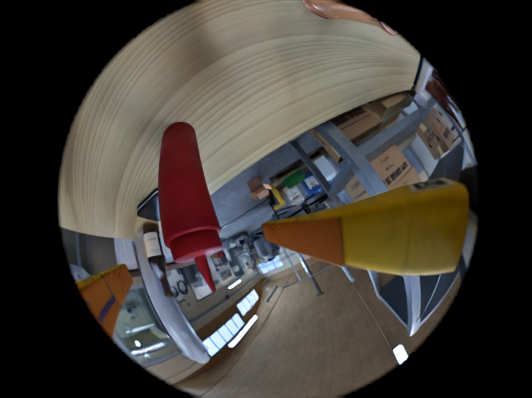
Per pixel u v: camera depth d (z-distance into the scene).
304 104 0.203
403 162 0.298
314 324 3.376
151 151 0.137
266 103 0.174
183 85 0.089
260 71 0.117
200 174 0.114
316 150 2.075
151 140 0.123
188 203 0.086
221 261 6.748
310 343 2.351
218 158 0.238
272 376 1.046
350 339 1.648
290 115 0.219
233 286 5.810
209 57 0.072
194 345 0.157
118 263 0.510
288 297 6.351
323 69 0.132
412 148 1.389
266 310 5.953
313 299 5.150
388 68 0.101
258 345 3.050
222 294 5.156
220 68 0.093
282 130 0.250
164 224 0.076
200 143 0.185
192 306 3.358
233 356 2.338
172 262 0.983
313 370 0.972
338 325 2.639
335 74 0.144
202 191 0.104
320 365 1.096
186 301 3.309
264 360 1.979
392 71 0.106
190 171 0.103
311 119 0.250
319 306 4.409
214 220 0.099
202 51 0.060
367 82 0.164
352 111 0.380
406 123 0.201
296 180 2.438
